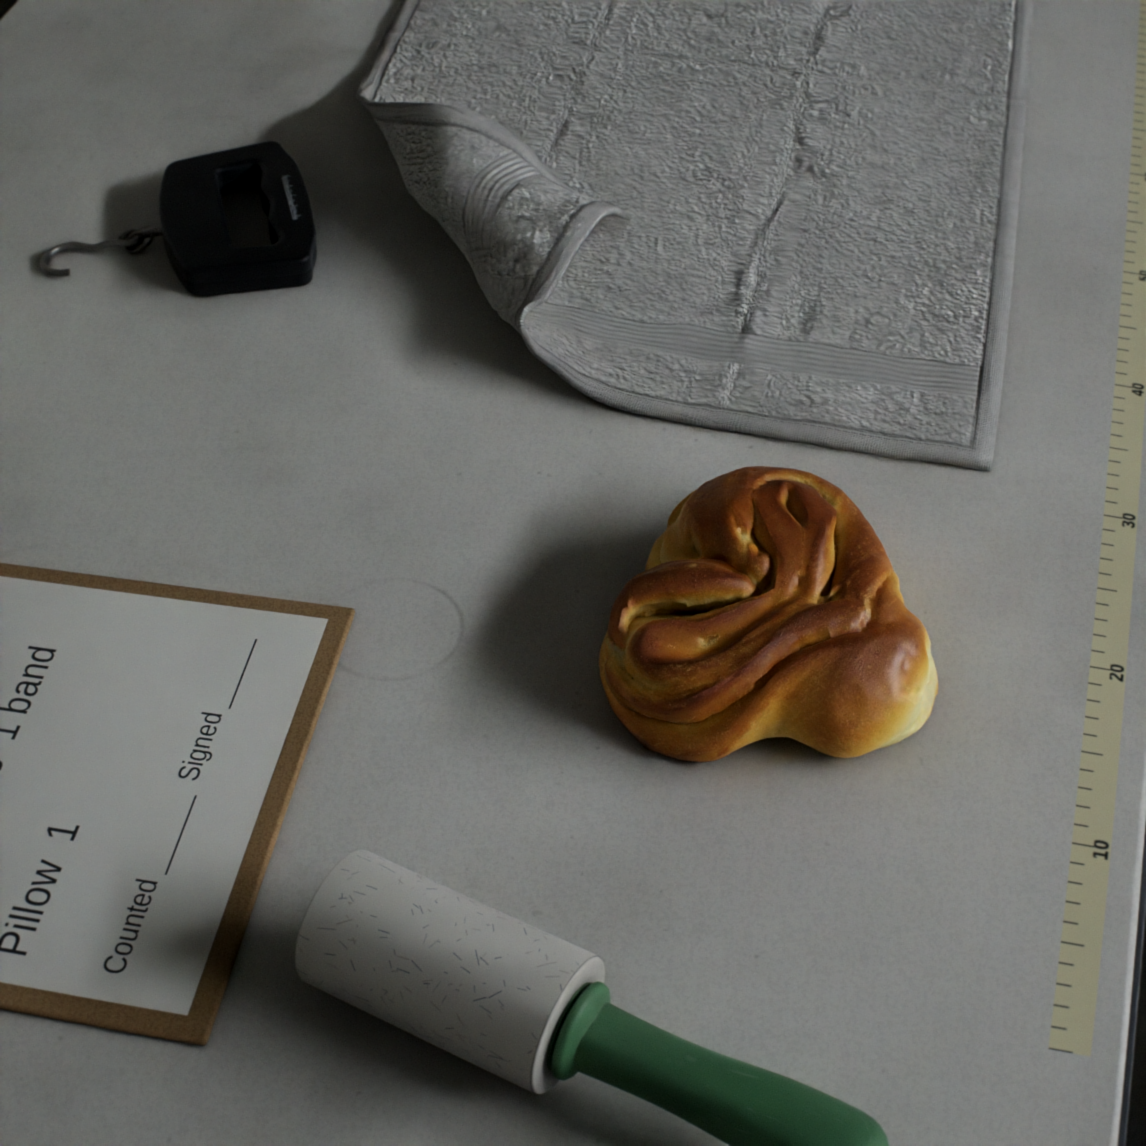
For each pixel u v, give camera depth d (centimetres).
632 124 119.4
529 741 86.2
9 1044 75.3
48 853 81.3
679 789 84.3
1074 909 79.7
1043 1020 76.0
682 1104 70.1
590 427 100.6
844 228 111.9
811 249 110.5
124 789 83.7
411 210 114.1
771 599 86.2
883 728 83.9
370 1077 74.5
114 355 105.0
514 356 104.6
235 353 105.0
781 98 121.9
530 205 107.0
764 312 106.4
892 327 105.5
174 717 86.6
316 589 92.7
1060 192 115.5
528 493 97.2
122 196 115.4
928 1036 75.6
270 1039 75.7
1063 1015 76.1
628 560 94.0
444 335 105.9
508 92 121.9
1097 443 99.8
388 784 84.5
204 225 110.0
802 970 77.9
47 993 76.5
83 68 125.8
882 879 80.9
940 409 100.9
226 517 96.1
